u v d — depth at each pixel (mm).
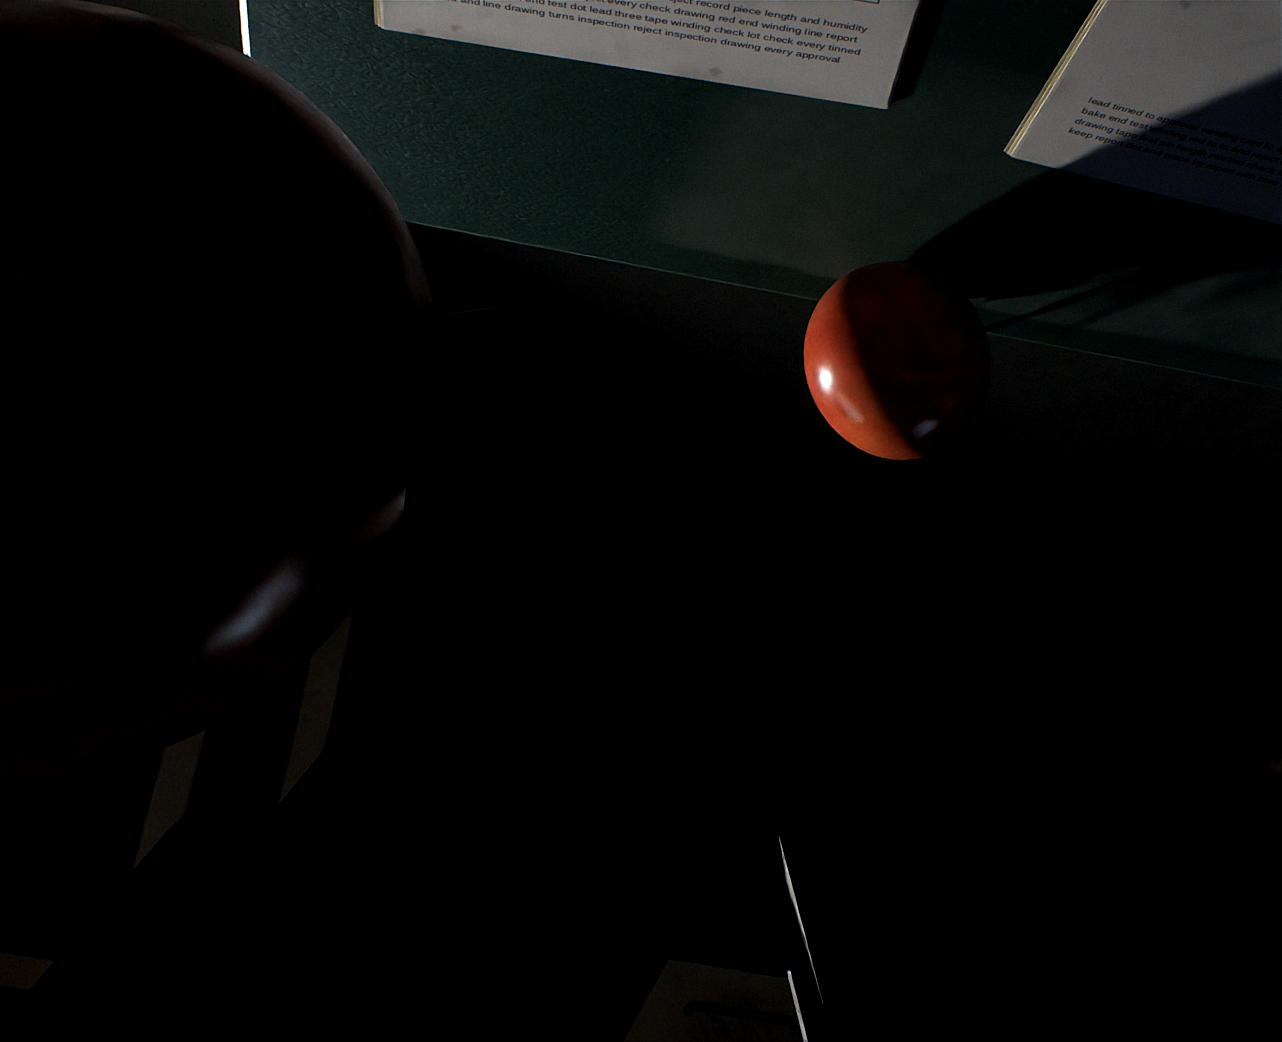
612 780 96
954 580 2381
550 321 1963
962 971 76
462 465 116
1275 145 497
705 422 2108
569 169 548
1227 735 2715
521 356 138
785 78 498
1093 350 597
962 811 83
